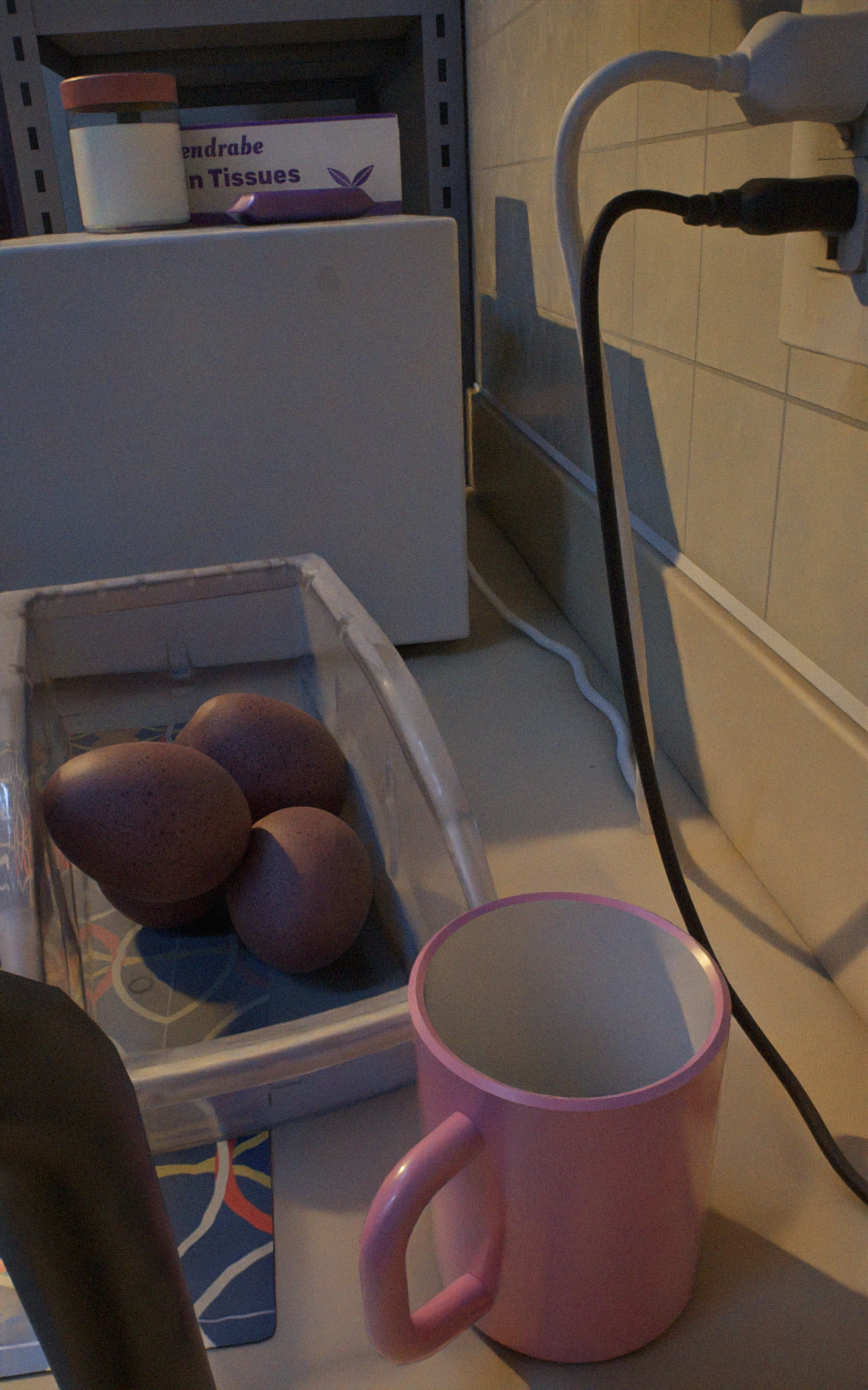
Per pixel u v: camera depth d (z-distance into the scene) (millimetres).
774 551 448
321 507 665
